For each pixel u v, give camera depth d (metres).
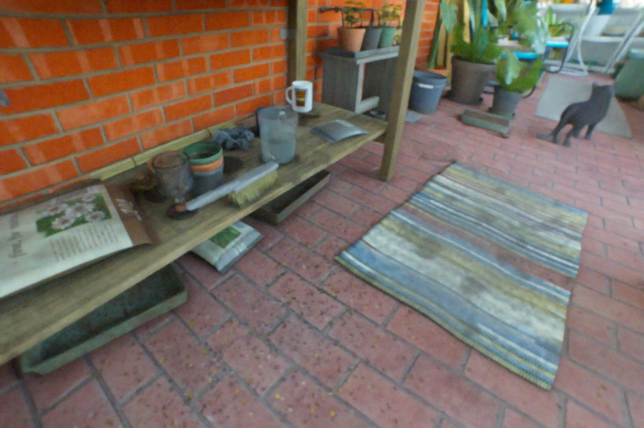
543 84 3.457
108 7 0.766
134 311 0.759
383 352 0.714
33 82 0.711
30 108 0.722
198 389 0.620
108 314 0.746
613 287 0.891
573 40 4.843
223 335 0.732
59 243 0.551
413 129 1.886
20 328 0.464
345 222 1.114
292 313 0.799
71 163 0.843
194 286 0.848
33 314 0.485
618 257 1.006
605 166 1.627
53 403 0.580
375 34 1.480
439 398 0.623
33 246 0.538
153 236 0.653
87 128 0.844
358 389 0.639
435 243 1.031
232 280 0.876
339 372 0.670
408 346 0.727
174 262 0.920
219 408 0.592
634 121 2.384
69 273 0.562
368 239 1.032
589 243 1.062
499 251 1.006
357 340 0.739
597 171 1.574
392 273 0.912
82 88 0.793
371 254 0.975
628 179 1.508
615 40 4.290
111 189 0.731
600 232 1.121
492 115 2.106
